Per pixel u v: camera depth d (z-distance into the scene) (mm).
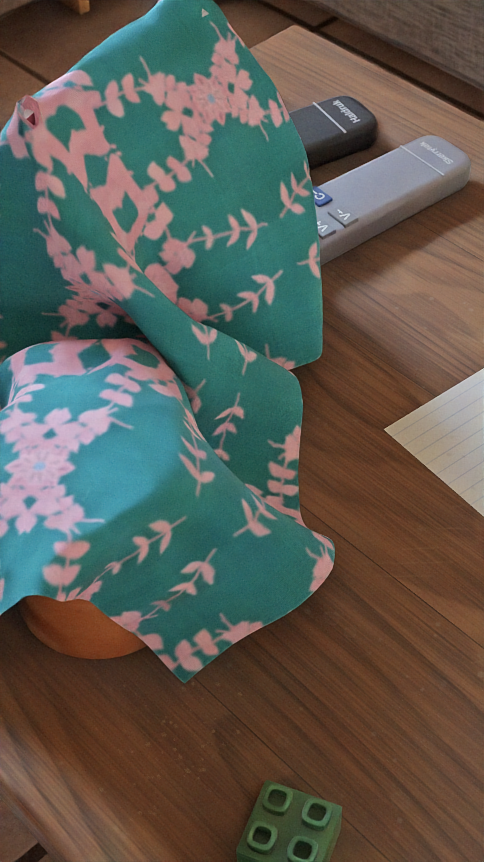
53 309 585
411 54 1684
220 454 608
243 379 591
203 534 511
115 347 561
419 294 709
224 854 494
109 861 493
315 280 645
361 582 579
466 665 548
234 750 524
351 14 1557
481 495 610
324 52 879
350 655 553
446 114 825
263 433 618
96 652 545
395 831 498
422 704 536
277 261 630
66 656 556
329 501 611
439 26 1458
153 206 586
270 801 488
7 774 519
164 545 503
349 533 598
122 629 535
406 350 679
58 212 539
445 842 495
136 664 553
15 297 580
